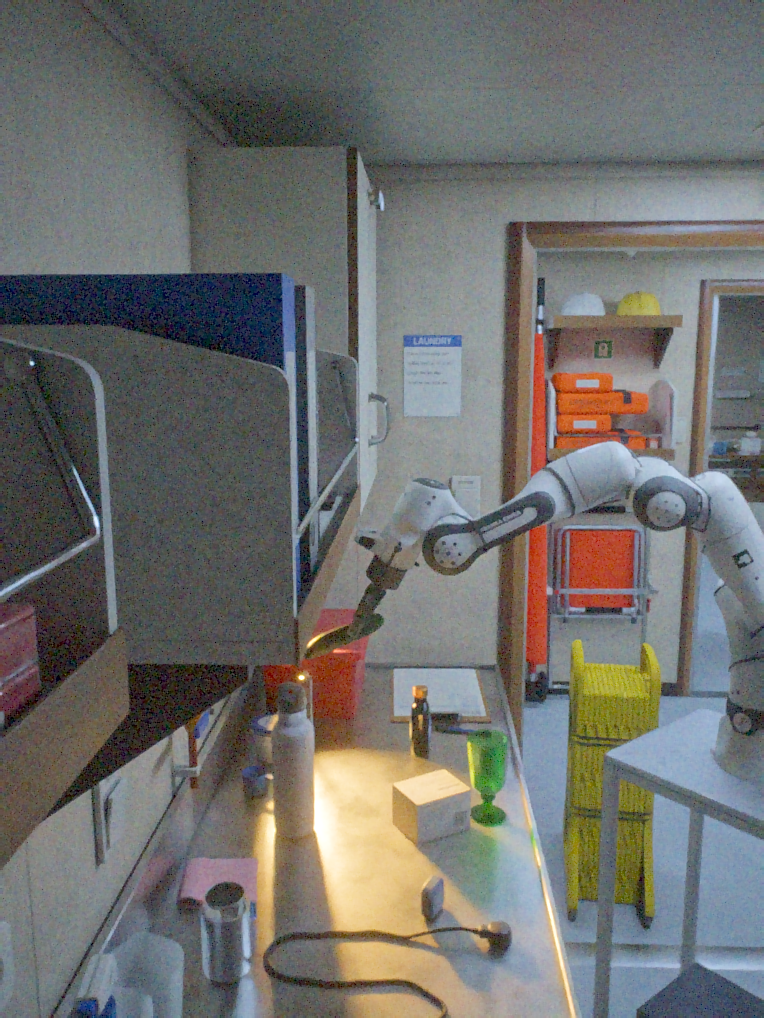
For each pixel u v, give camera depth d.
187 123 1.558
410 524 1.716
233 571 0.769
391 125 1.810
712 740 1.911
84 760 0.468
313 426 0.982
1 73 0.874
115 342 0.739
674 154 2.091
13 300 0.776
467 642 2.417
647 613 4.442
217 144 1.784
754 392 8.527
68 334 0.739
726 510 1.628
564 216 2.208
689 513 1.589
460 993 1.162
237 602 0.774
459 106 1.668
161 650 0.785
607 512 4.330
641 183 2.186
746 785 1.715
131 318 0.774
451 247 2.234
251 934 1.280
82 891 1.094
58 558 0.438
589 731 2.742
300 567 0.969
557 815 3.369
